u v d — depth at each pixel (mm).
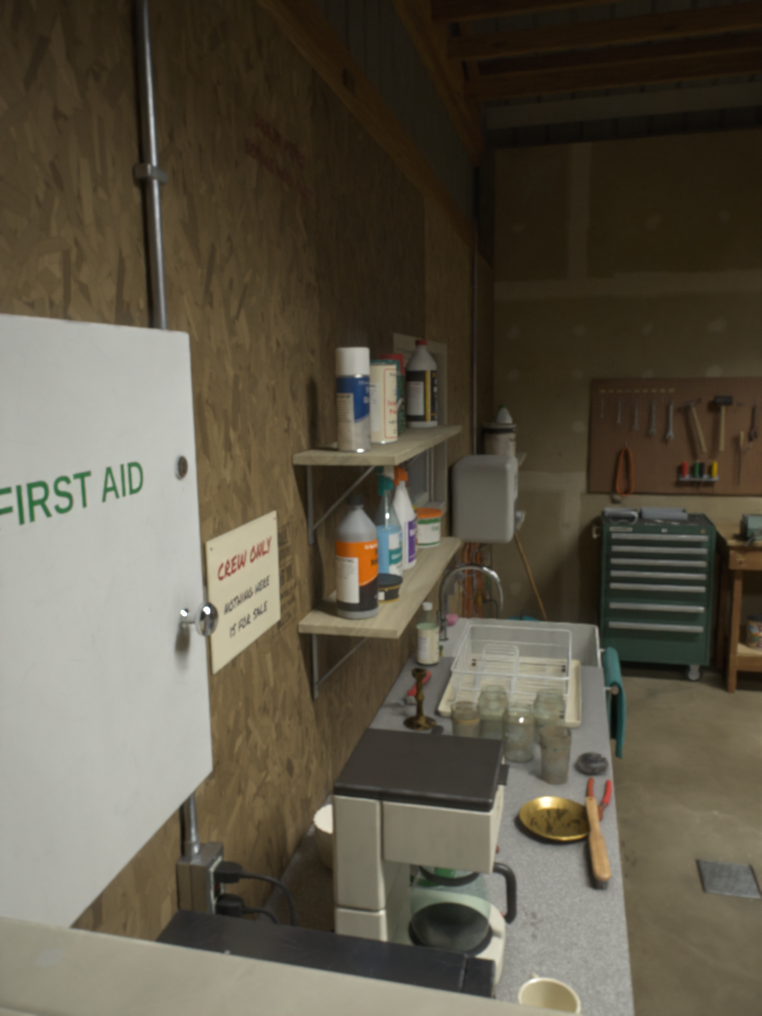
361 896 1204
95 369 628
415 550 2013
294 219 1498
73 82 839
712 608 5093
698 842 3150
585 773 1864
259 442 1356
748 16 3220
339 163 1769
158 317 991
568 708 2226
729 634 4595
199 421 1138
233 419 1251
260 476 1364
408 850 1172
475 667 2479
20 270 766
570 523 5218
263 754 1407
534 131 5015
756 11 3210
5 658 535
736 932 2643
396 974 859
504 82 3984
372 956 886
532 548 5305
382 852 1189
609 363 5000
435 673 2509
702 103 4766
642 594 4717
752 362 4805
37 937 269
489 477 3341
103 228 898
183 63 1068
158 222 976
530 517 5274
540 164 4907
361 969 867
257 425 1346
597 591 5249
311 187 1589
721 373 4855
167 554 747
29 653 559
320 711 1725
